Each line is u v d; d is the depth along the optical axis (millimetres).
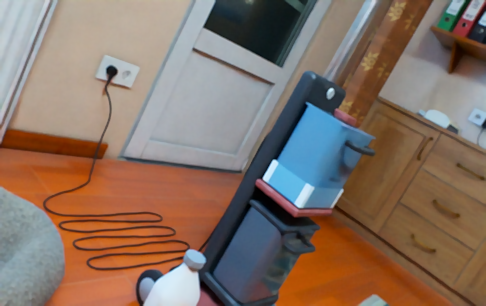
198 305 993
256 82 2242
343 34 2518
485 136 2637
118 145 1778
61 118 1539
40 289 813
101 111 1640
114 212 1404
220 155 2305
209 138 2206
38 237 911
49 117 1506
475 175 2177
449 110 2775
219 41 1895
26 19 1173
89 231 1226
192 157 2156
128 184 1649
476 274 2157
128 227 1347
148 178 1795
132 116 1753
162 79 1782
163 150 1991
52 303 924
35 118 1472
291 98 963
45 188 1333
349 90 2149
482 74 2690
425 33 2923
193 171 2152
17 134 1441
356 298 1708
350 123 959
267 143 984
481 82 2688
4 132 1331
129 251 1242
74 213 1284
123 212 1419
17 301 750
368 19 971
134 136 1830
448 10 2565
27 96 1415
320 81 958
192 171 2145
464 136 2705
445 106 2792
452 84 2784
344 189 2612
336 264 1939
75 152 1634
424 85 2884
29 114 1450
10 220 945
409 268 2371
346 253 2142
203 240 1527
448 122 2357
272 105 2405
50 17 1255
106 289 1047
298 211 923
